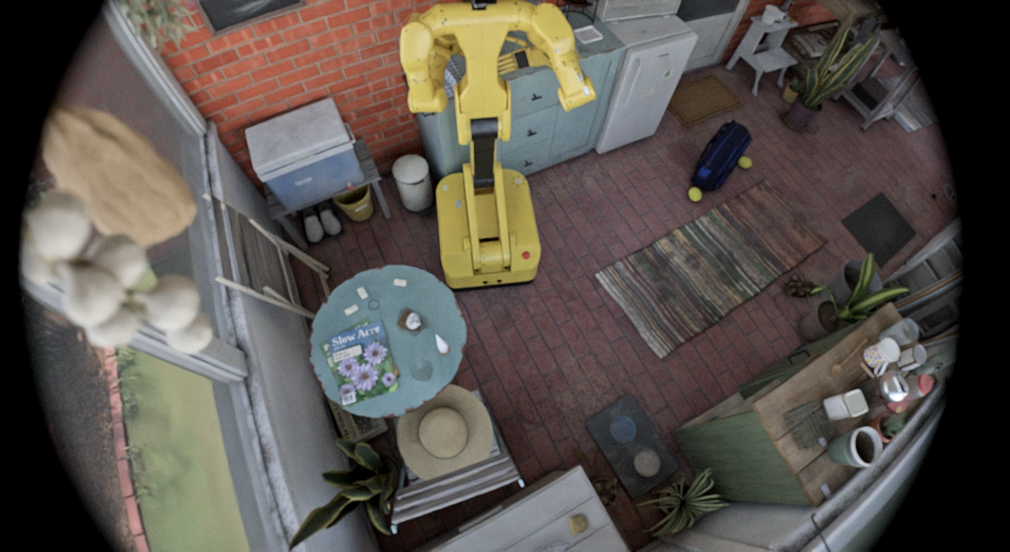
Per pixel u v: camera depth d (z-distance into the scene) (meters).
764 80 3.267
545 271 2.445
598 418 2.069
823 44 3.095
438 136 2.109
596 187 2.721
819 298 2.373
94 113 0.296
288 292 1.836
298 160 1.888
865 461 1.141
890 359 1.291
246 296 1.592
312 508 1.349
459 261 2.093
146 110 1.339
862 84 2.957
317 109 1.982
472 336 2.261
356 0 1.733
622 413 2.080
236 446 1.135
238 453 1.128
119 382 0.773
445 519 1.864
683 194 2.705
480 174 2.024
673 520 1.687
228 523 0.928
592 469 1.966
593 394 2.127
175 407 0.934
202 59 1.625
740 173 2.796
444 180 2.264
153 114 1.389
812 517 0.841
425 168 2.362
